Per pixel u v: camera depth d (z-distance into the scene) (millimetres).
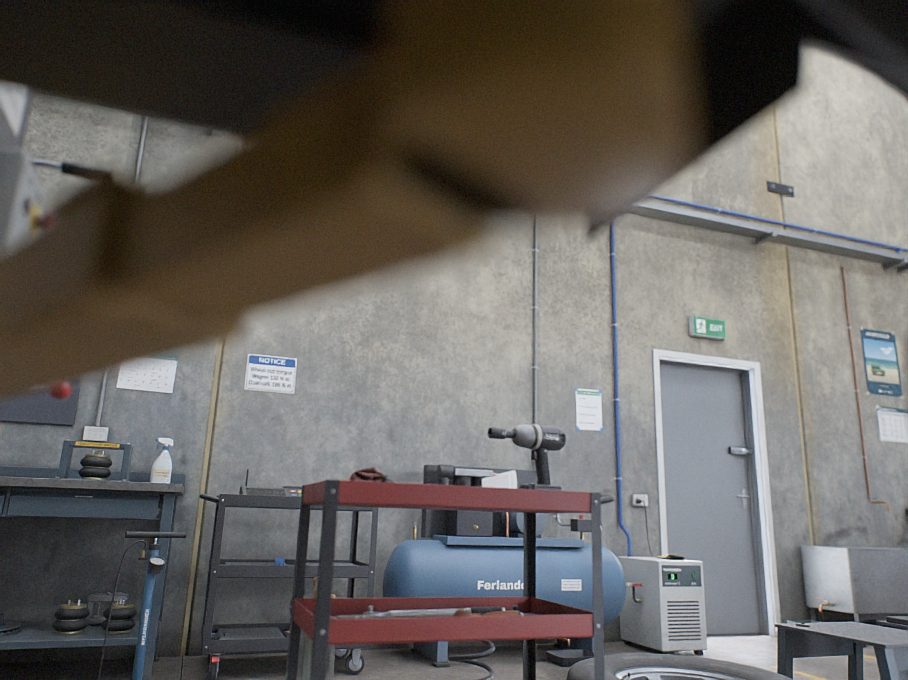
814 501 5605
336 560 4031
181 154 4454
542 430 2168
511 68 226
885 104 7058
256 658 3827
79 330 484
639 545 4967
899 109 7118
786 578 5342
